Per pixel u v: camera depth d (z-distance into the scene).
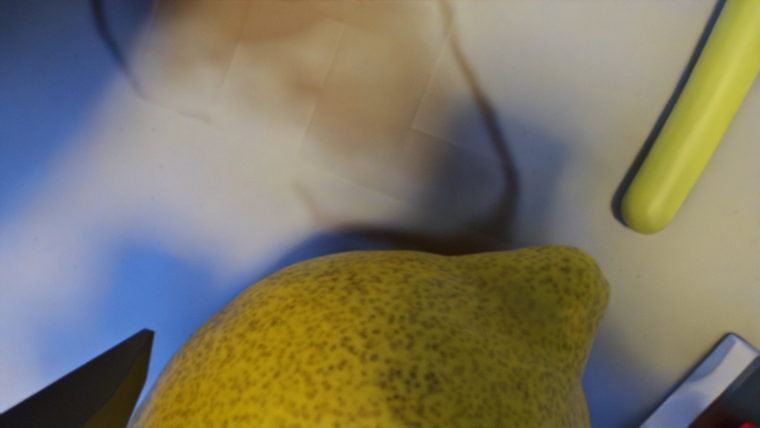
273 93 0.125
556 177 0.123
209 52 0.124
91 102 0.128
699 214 0.122
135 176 0.130
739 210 0.121
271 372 0.073
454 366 0.074
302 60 0.123
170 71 0.126
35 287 0.137
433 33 0.120
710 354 0.126
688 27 0.115
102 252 0.134
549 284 0.084
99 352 0.138
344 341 0.074
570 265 0.086
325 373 0.071
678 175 0.110
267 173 0.128
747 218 0.121
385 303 0.079
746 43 0.105
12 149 0.132
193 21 0.124
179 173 0.129
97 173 0.131
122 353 0.073
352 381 0.070
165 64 0.126
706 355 0.126
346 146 0.125
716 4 0.114
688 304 0.125
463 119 0.123
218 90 0.126
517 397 0.074
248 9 0.122
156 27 0.124
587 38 0.118
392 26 0.121
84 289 0.136
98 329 0.137
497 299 0.084
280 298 0.083
